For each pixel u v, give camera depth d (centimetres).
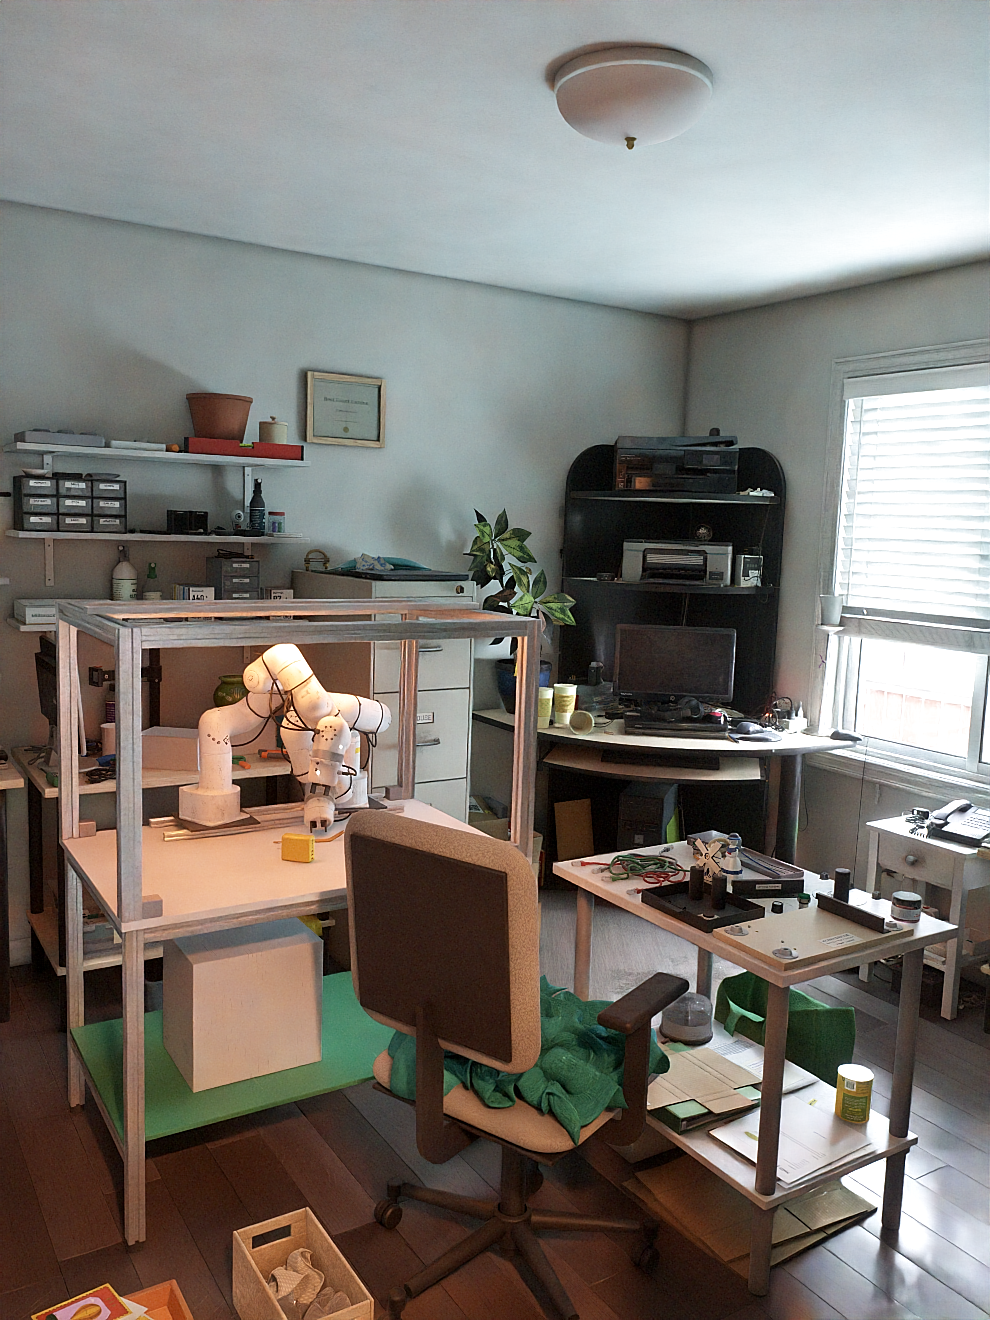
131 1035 214.9
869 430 402.9
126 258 349.6
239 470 378.2
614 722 424.8
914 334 382.6
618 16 196.8
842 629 413.0
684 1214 237.0
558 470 450.8
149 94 241.4
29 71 231.0
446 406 418.9
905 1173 258.0
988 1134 276.3
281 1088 243.1
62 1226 228.3
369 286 395.7
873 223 321.0
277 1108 276.8
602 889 244.6
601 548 457.6
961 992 358.8
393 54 216.2
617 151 267.4
